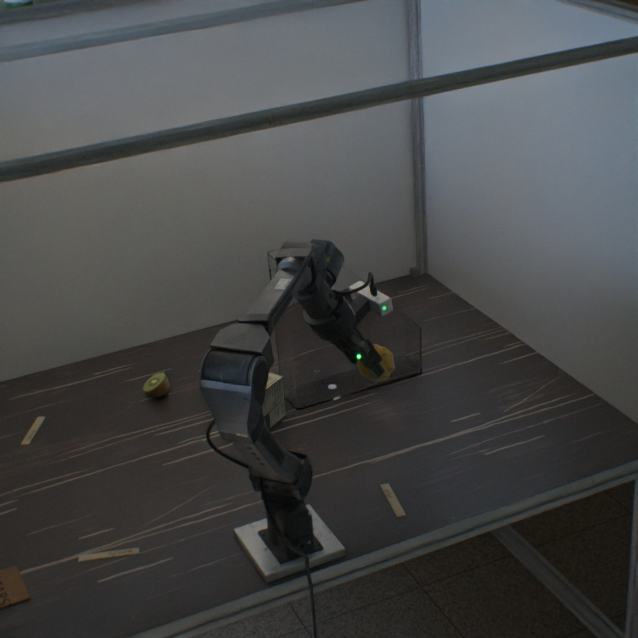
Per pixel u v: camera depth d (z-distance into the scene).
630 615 2.386
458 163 2.656
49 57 2.360
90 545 2.051
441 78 1.696
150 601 1.912
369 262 2.865
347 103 1.651
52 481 2.231
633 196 2.118
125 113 2.469
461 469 2.180
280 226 2.725
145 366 2.601
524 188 2.435
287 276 1.865
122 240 2.575
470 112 2.555
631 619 2.392
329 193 2.745
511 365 2.503
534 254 2.462
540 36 2.255
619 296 2.229
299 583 1.945
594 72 2.132
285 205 2.709
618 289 2.226
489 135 2.508
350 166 2.741
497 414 2.337
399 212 2.846
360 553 1.985
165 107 2.501
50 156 1.503
